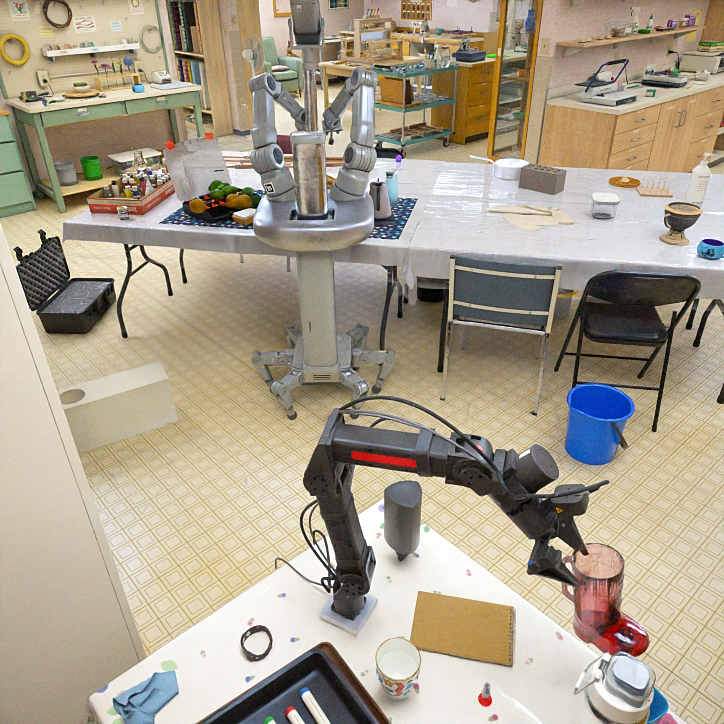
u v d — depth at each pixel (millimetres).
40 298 3759
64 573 1283
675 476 2634
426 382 3256
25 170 5871
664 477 2629
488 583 1314
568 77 5222
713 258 2704
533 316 2811
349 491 1104
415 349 3538
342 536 1110
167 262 4645
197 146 7688
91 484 2645
